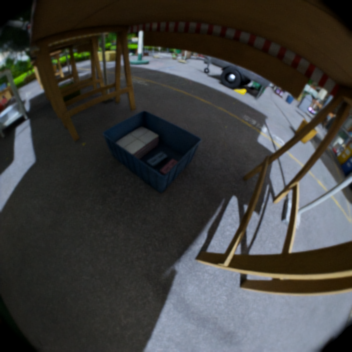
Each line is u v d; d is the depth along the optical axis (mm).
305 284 133
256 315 298
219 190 670
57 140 719
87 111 963
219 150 855
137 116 702
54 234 401
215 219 574
